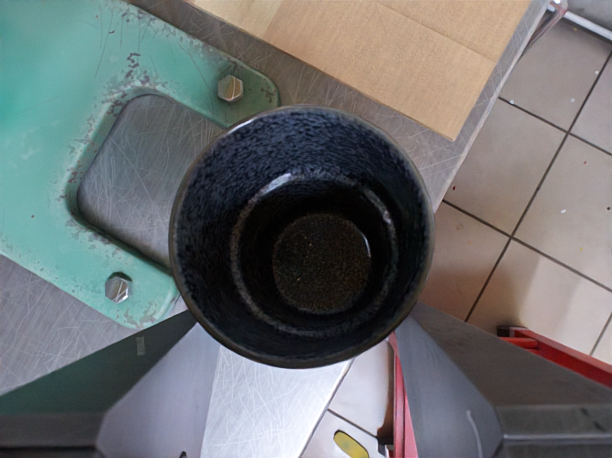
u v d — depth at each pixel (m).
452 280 1.105
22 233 0.260
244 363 0.265
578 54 1.117
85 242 0.258
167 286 0.254
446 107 0.263
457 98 0.263
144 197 0.274
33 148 0.262
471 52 0.263
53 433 0.070
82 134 0.261
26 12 0.267
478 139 1.119
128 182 0.275
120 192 0.275
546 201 1.103
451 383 0.095
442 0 0.266
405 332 0.143
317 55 0.268
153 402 0.093
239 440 0.263
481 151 1.117
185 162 0.274
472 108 0.266
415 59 0.265
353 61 0.267
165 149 0.275
